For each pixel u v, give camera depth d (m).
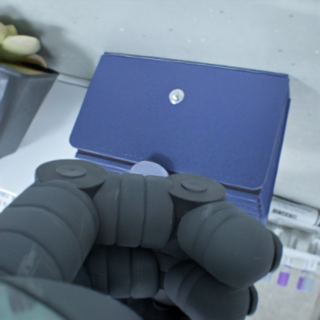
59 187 0.094
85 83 0.288
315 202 0.431
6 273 0.065
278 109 0.192
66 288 0.052
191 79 0.212
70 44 0.241
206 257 0.095
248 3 0.154
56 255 0.077
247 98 0.198
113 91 0.225
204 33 0.186
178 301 0.112
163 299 0.121
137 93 0.220
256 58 0.192
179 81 0.214
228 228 0.094
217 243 0.093
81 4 0.193
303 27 0.157
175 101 0.210
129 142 0.211
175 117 0.207
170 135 0.205
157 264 0.117
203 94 0.207
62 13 0.207
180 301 0.111
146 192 0.105
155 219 0.102
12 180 0.274
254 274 0.091
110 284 0.115
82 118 0.226
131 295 0.121
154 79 0.219
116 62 0.231
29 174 0.274
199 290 0.106
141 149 0.208
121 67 0.229
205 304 0.104
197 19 0.176
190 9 0.171
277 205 0.450
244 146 0.191
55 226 0.082
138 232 0.103
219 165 0.192
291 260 0.568
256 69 0.202
